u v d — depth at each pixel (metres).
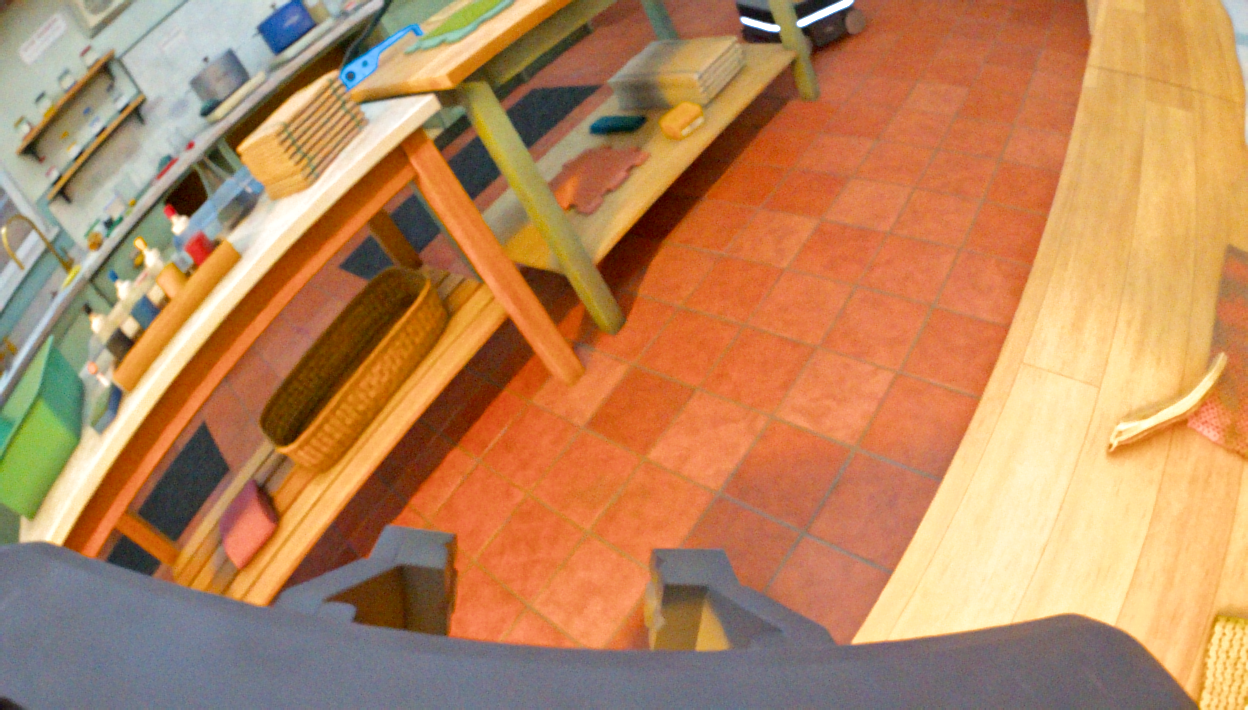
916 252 1.554
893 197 1.715
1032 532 0.216
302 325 2.634
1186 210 0.267
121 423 0.878
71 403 1.009
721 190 2.035
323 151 1.141
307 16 2.597
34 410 0.842
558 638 1.263
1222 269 0.235
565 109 2.944
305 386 1.618
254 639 0.069
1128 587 0.182
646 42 3.190
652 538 1.340
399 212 2.934
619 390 1.648
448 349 1.570
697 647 0.121
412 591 0.113
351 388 1.434
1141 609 0.174
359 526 1.693
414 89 1.290
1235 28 0.331
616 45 3.328
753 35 2.533
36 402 0.843
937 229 1.575
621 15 3.700
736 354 1.575
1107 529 0.200
